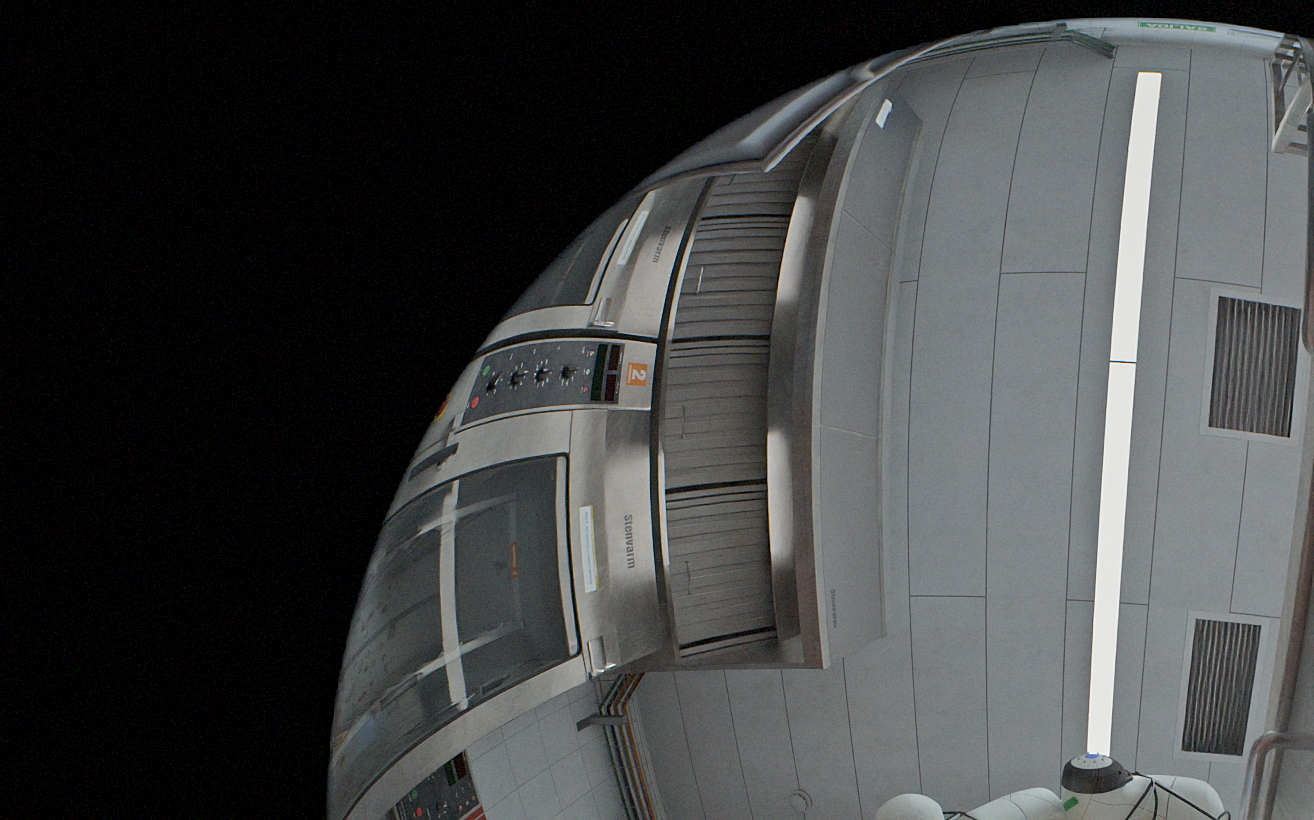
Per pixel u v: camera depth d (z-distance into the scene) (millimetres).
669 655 1530
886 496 1876
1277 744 379
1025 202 1381
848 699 2276
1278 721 450
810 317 1099
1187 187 1348
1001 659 2204
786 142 260
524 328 419
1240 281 1536
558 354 635
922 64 715
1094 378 1723
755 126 181
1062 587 2076
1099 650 2107
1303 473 383
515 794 1566
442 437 341
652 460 1240
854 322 1287
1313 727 383
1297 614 411
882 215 1172
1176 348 1667
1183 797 976
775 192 980
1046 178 1328
